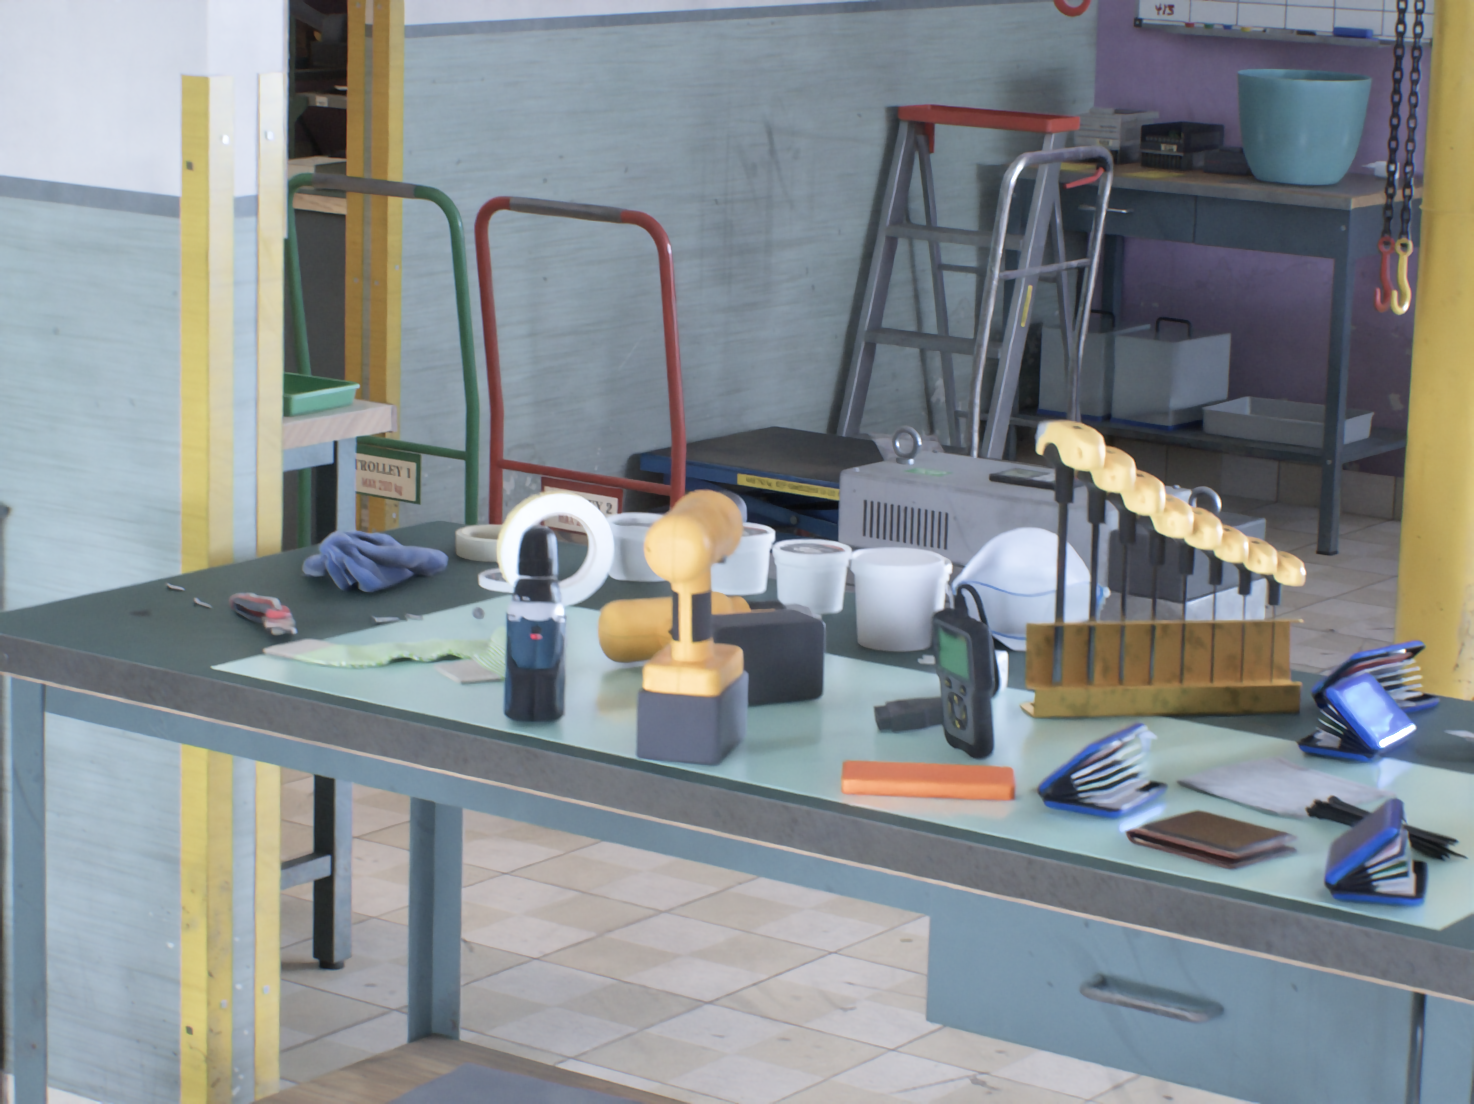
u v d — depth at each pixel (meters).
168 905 4.421
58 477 4.425
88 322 4.360
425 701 3.585
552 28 7.541
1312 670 7.388
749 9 8.069
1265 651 3.657
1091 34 9.222
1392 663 3.684
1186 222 8.596
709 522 3.349
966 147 8.837
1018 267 8.312
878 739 3.492
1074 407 7.791
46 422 4.424
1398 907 3.011
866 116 8.484
